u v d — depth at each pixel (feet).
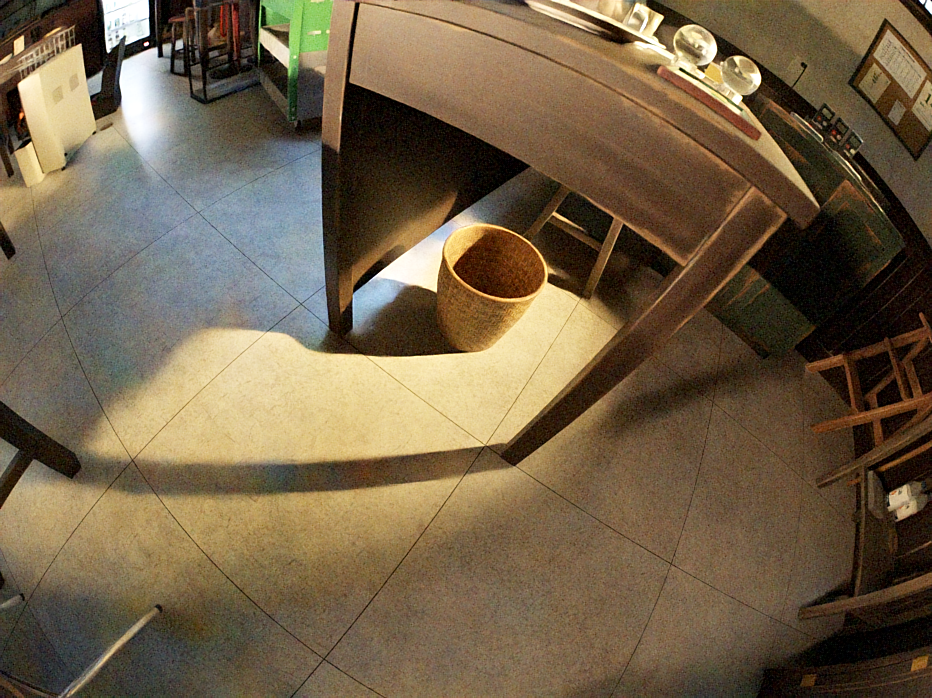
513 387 3.179
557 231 4.627
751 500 3.131
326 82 1.378
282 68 5.105
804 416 4.165
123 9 4.572
